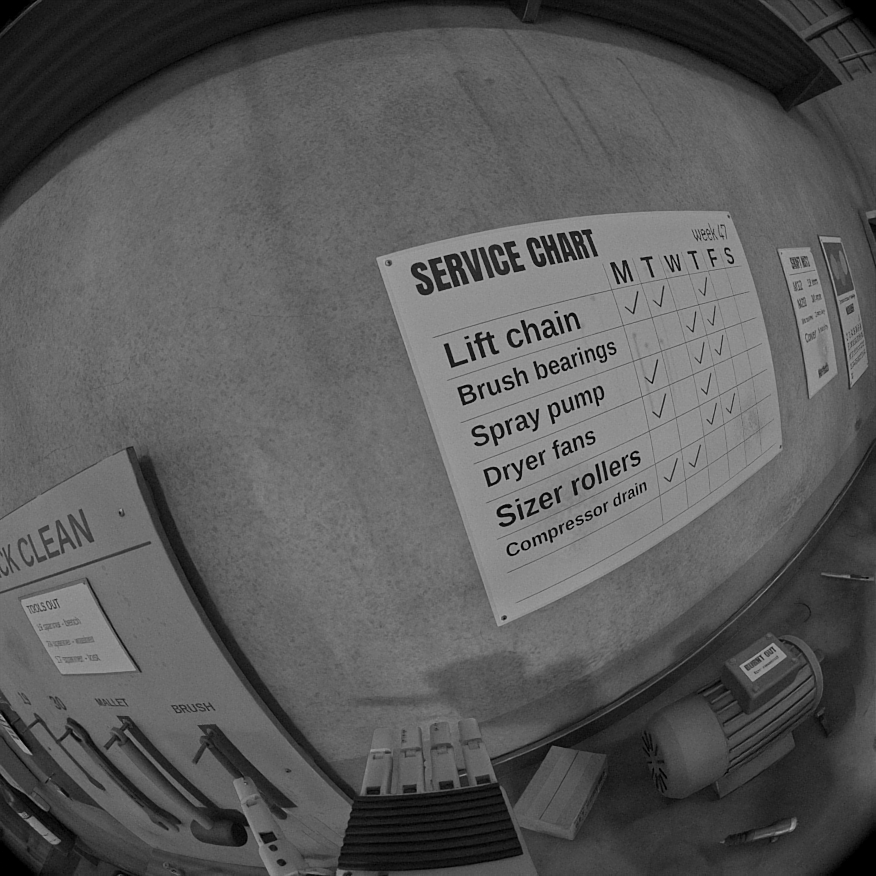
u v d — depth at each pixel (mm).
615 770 374
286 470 375
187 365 348
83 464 330
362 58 337
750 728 236
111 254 314
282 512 378
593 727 459
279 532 379
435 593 412
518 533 412
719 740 244
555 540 420
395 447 391
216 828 301
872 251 607
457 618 419
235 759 350
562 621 444
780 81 397
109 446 336
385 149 359
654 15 327
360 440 385
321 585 391
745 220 454
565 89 383
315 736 406
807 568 517
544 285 393
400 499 396
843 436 567
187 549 362
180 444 353
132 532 313
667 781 252
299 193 350
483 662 431
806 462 527
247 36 298
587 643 456
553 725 466
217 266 343
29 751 263
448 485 403
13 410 297
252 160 335
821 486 553
